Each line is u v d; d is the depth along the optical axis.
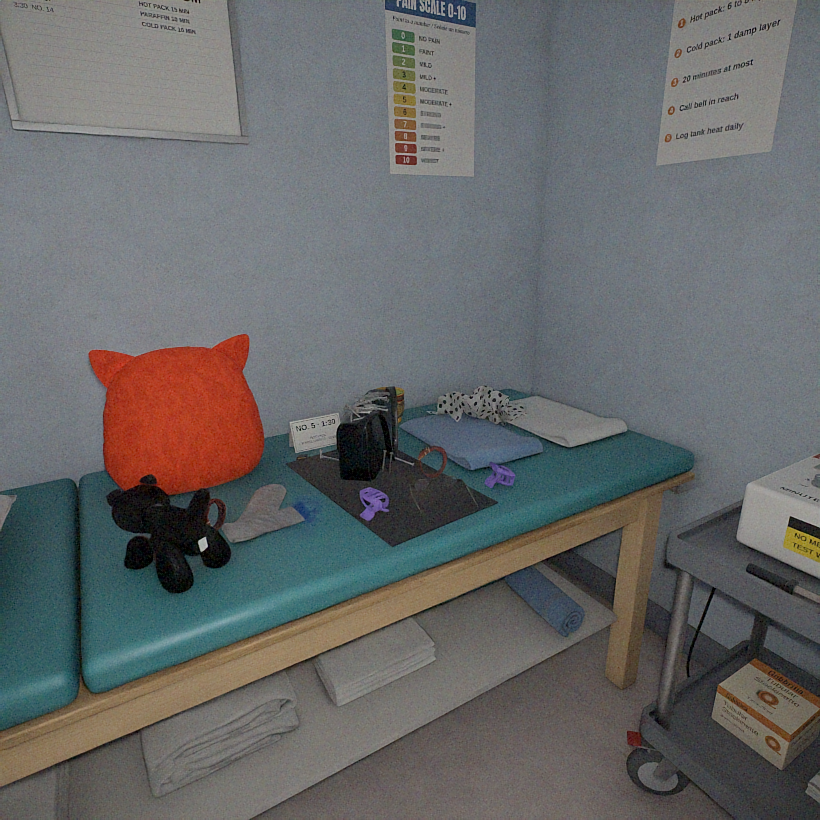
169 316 1.266
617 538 1.721
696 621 1.524
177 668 0.737
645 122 1.392
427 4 1.383
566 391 1.799
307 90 1.291
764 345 1.239
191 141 1.196
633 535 1.323
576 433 1.308
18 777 0.705
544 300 1.812
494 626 1.382
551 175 1.690
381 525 0.969
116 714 0.752
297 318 1.427
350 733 1.094
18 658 0.682
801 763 1.043
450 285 1.647
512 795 1.187
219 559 0.847
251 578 0.832
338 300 1.473
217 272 1.295
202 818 0.940
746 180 1.210
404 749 1.297
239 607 0.770
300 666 1.266
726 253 1.276
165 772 0.973
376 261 1.500
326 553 0.893
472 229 1.634
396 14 1.350
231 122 1.221
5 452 1.170
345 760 1.039
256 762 1.038
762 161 1.176
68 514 1.040
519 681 1.486
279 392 1.455
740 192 1.225
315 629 0.891
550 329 1.812
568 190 1.644
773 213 1.175
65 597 0.799
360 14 1.308
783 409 1.228
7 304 1.105
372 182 1.434
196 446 1.064
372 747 1.067
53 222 1.108
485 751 1.288
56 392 1.190
